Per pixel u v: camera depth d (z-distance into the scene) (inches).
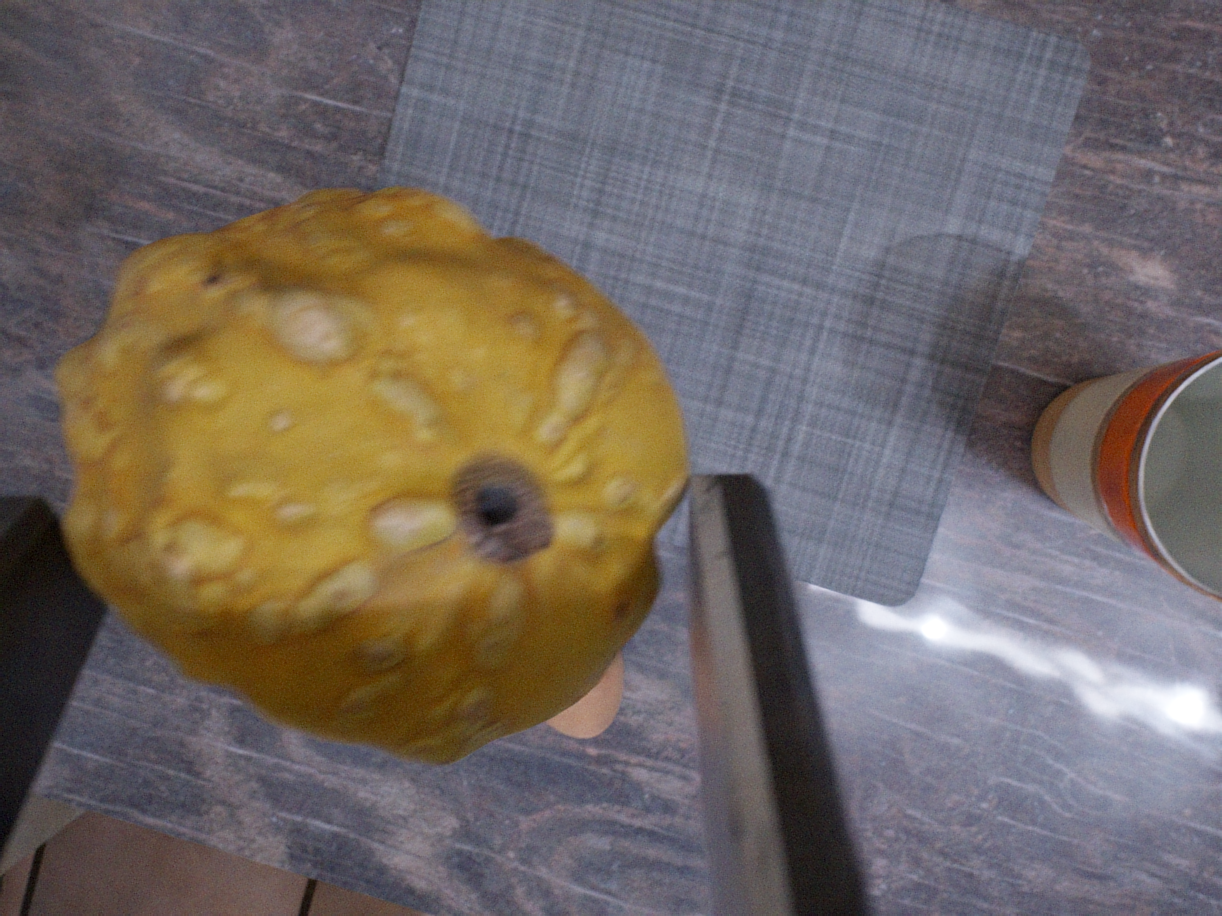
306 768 16.27
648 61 14.90
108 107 15.49
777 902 2.58
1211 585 11.43
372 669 3.40
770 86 14.84
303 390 3.37
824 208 14.95
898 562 15.36
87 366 3.97
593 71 14.96
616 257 15.19
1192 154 14.68
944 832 15.78
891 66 14.72
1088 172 14.78
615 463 3.78
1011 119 14.69
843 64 14.75
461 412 3.49
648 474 3.90
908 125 14.78
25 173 15.66
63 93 15.51
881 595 15.42
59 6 15.40
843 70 14.76
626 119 15.00
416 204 4.13
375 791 16.24
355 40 15.19
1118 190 14.78
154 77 15.41
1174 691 15.39
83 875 47.20
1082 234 14.86
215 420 3.37
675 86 14.91
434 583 3.34
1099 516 12.61
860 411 15.19
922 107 14.75
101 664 16.31
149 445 3.55
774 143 14.91
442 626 3.35
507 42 14.99
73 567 4.51
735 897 2.80
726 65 14.85
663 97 14.94
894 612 15.52
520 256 4.26
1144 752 15.49
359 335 3.39
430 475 3.38
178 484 3.38
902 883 15.89
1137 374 12.57
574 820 16.10
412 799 16.22
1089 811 15.62
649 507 3.90
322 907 46.69
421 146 15.20
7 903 47.54
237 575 3.29
